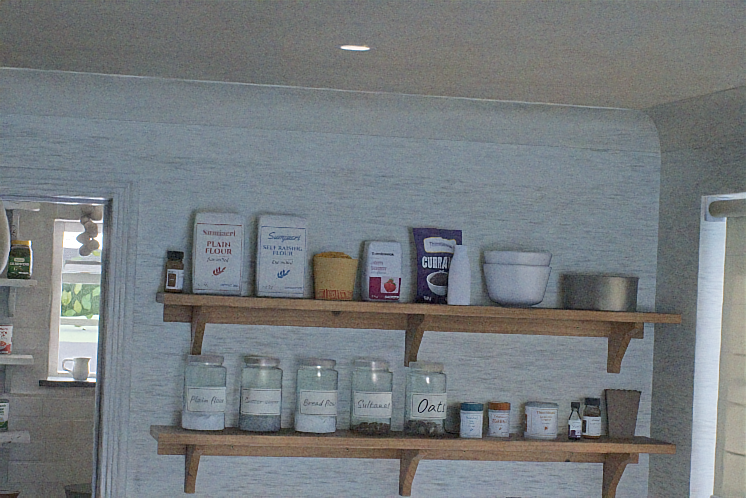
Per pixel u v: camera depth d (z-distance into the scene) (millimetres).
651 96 4053
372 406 4133
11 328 6120
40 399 6210
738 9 2757
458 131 4341
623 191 4445
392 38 3258
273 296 4109
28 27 3319
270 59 3657
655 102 4179
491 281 4228
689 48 3224
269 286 4105
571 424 4239
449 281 4175
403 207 4317
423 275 4200
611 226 4437
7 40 3526
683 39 3112
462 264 4165
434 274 4204
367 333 4294
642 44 3198
